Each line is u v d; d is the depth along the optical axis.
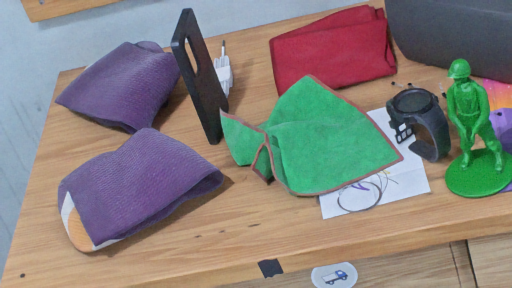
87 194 1.428
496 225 1.282
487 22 1.369
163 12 1.706
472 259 1.332
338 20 1.631
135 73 1.580
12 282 1.414
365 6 1.647
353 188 1.369
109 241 1.388
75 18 1.716
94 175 1.453
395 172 1.370
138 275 1.359
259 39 1.680
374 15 1.617
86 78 1.643
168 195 1.387
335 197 1.366
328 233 1.323
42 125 1.842
